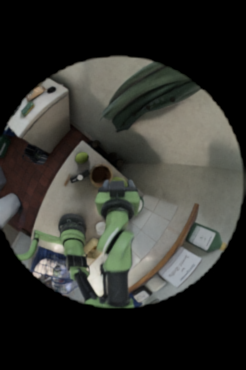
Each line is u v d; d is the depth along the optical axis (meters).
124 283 0.058
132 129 0.589
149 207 0.579
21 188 0.750
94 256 0.485
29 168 0.802
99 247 0.092
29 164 0.792
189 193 0.407
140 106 0.234
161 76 0.084
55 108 0.366
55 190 0.370
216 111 0.096
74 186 0.420
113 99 0.306
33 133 0.347
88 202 0.472
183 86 0.079
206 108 0.128
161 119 0.363
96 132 0.932
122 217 0.135
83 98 0.452
